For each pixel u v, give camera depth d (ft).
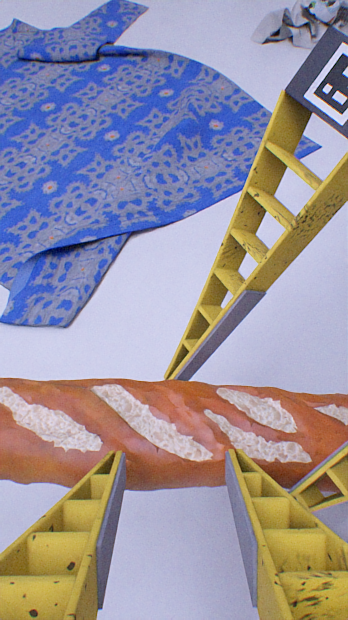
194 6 2.153
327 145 1.580
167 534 0.941
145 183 1.423
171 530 0.944
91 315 1.238
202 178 1.503
